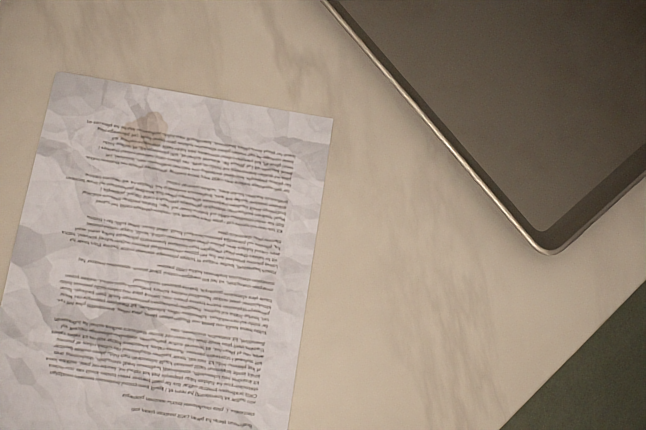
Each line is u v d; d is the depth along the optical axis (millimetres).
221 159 543
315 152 551
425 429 519
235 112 551
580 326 544
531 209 557
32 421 496
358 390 520
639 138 577
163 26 560
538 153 567
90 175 531
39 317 509
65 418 498
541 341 539
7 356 502
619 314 1427
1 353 502
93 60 550
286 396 514
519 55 581
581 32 590
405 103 566
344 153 553
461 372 529
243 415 509
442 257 545
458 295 540
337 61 567
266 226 536
